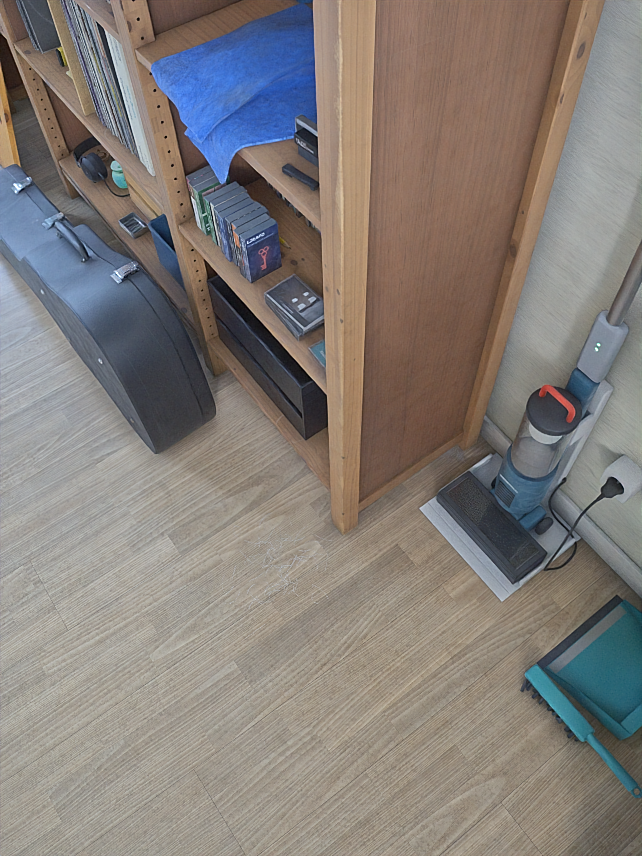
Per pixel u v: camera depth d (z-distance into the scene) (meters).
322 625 1.539
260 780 1.385
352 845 1.321
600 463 1.435
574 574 1.578
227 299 1.669
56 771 1.402
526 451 1.401
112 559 1.631
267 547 1.635
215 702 1.463
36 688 1.487
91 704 1.467
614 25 0.905
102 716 1.455
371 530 1.649
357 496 1.525
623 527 1.484
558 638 1.507
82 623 1.556
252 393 1.674
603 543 1.557
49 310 1.878
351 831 1.334
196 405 1.626
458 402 1.558
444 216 1.022
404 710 1.444
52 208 1.924
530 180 1.079
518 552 1.545
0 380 1.901
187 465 1.751
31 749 1.424
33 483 1.738
